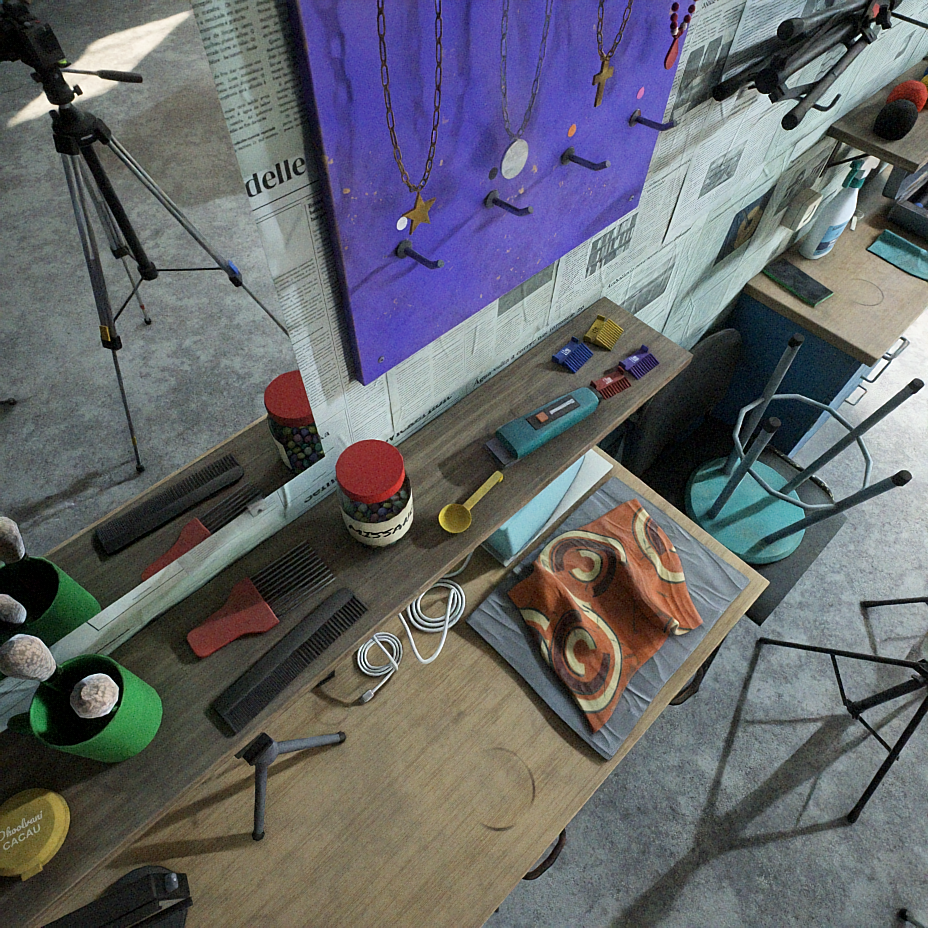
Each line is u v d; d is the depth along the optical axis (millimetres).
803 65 794
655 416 1390
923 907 1495
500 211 623
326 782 903
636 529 1122
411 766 917
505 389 860
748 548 1487
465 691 977
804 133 1144
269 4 365
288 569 704
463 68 477
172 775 592
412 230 513
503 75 478
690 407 1577
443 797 896
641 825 1578
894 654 1828
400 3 407
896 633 1863
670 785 1629
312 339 571
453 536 735
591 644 995
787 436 1700
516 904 1483
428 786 903
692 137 845
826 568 1974
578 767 921
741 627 1864
